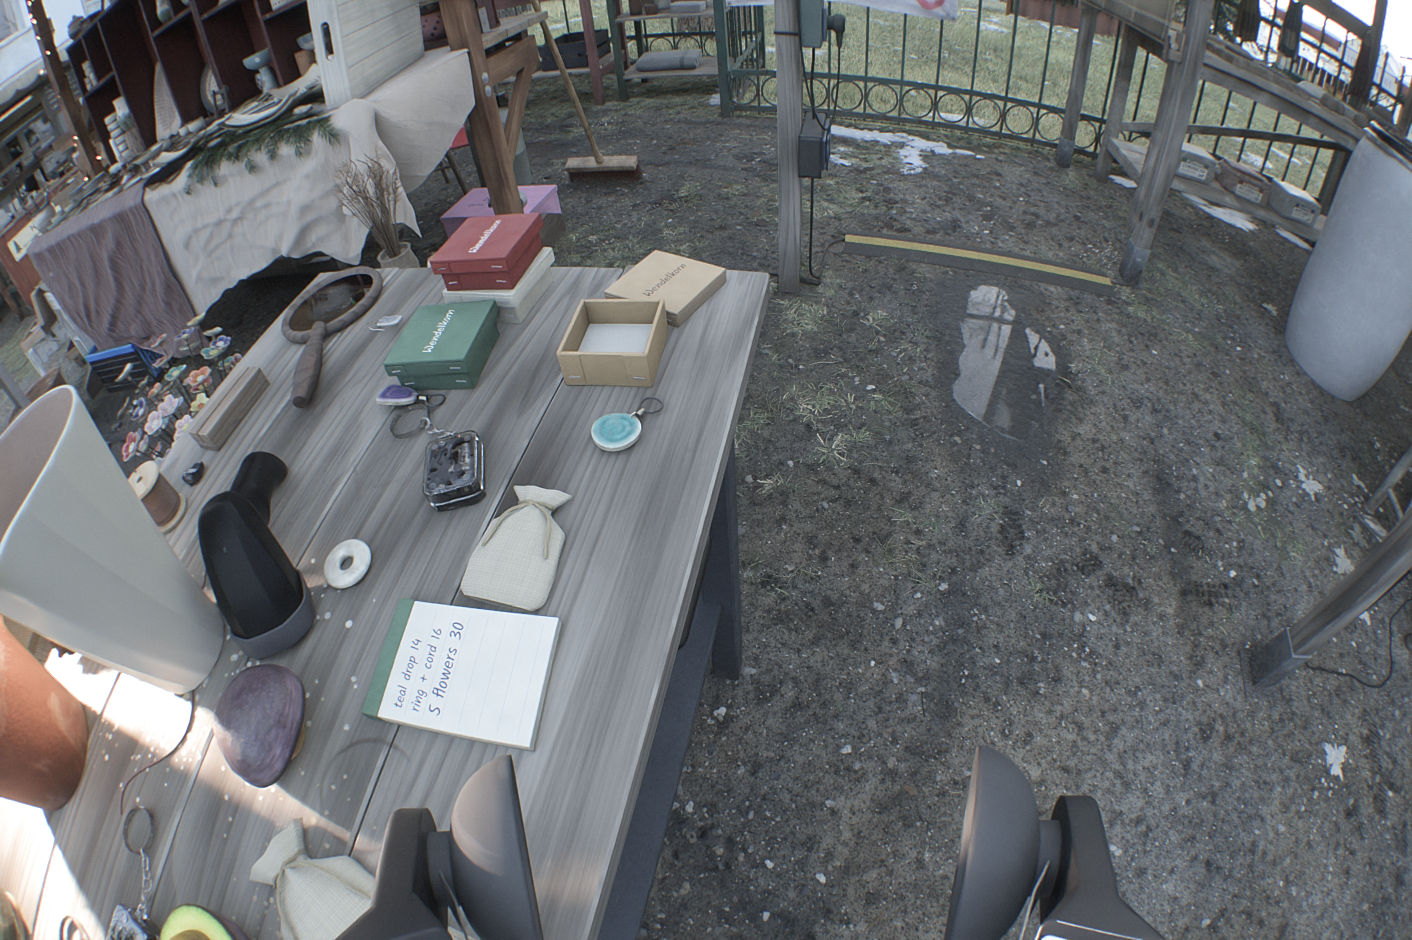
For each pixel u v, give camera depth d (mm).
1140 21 1621
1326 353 1327
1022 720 969
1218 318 1653
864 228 2026
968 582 1158
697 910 833
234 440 471
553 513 388
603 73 3127
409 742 298
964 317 1679
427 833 89
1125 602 1079
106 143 1700
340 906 227
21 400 669
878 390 1510
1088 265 1851
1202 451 1298
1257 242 2041
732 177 2348
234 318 2160
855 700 1037
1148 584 1095
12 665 223
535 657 319
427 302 565
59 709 262
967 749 953
